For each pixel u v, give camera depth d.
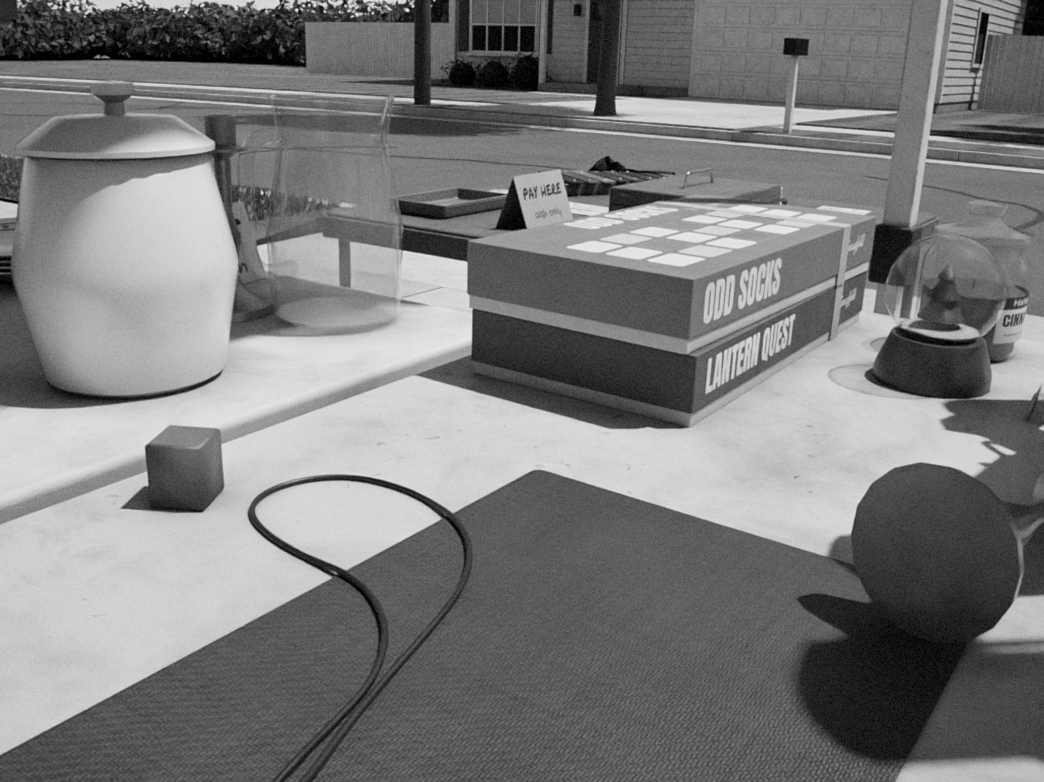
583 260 0.735
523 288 0.773
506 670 0.431
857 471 0.654
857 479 0.642
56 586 0.488
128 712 0.395
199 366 0.764
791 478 0.641
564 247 0.779
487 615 0.473
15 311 0.976
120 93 0.722
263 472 0.627
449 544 0.540
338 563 0.520
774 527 0.573
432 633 0.457
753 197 1.516
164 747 0.376
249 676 0.421
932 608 0.455
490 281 0.791
